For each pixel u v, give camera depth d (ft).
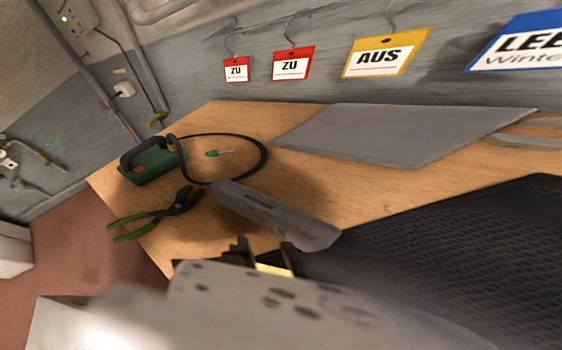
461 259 0.564
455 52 0.705
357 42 0.741
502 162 0.641
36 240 5.601
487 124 0.692
